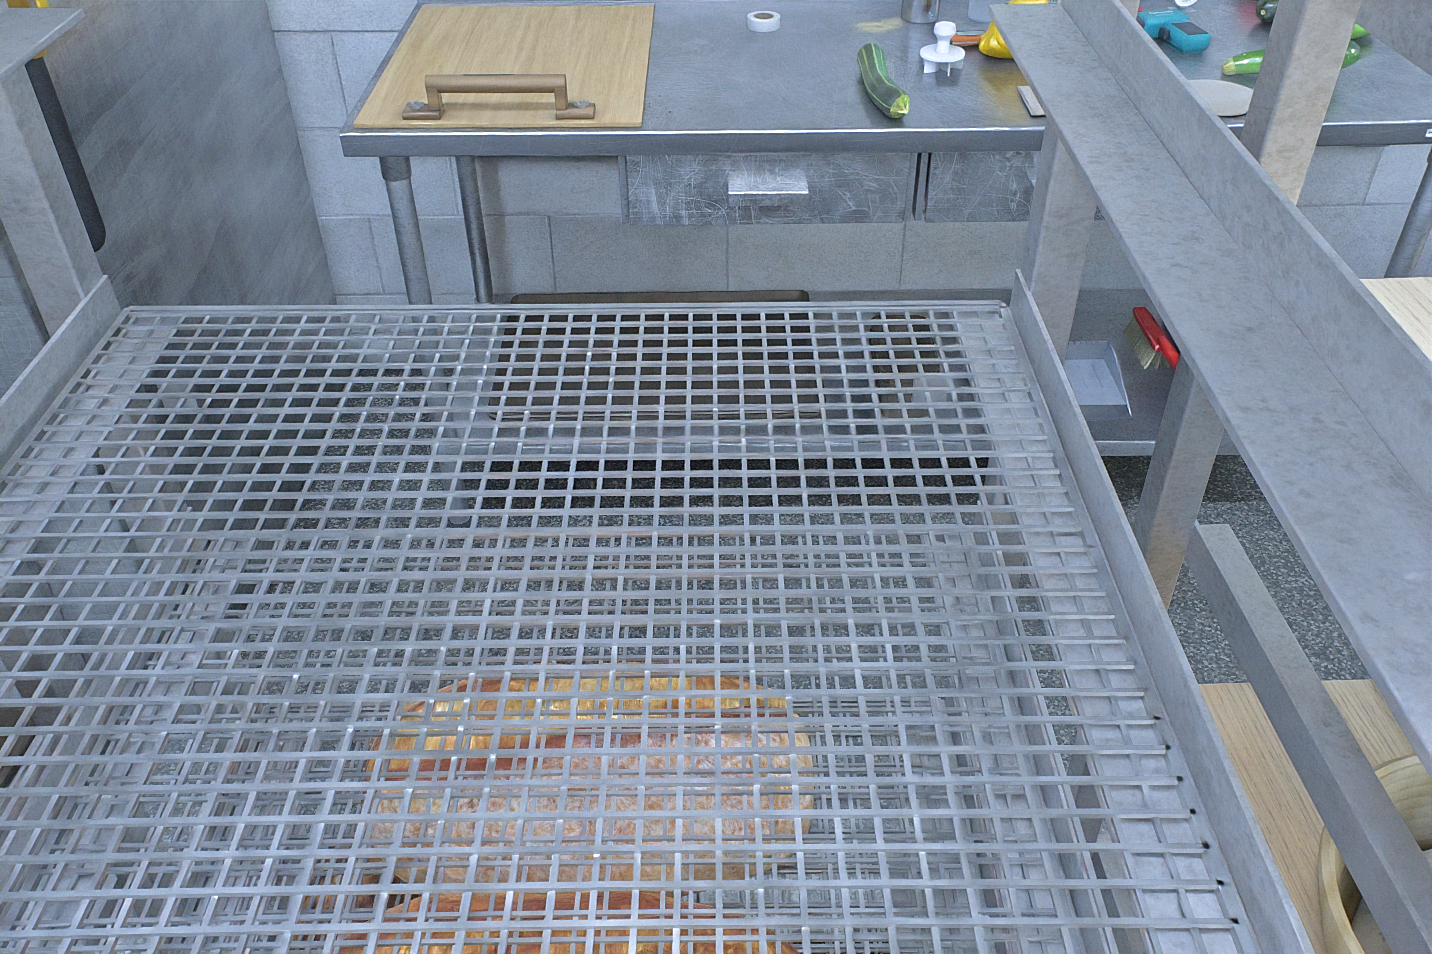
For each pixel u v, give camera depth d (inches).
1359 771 23.16
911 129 74.20
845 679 85.25
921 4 88.62
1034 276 23.54
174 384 22.89
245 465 90.86
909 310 24.72
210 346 84.86
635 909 14.06
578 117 74.62
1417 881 21.32
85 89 68.77
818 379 22.77
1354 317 11.64
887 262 110.76
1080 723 16.20
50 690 29.56
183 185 80.97
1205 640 88.06
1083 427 20.19
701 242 109.43
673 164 76.27
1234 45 84.91
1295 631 88.74
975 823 28.86
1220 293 13.29
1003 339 24.03
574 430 92.38
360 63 99.42
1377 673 8.97
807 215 78.46
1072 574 18.49
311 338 23.94
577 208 107.33
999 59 83.41
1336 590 9.60
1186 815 15.01
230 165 88.77
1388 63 81.63
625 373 97.47
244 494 20.08
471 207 101.71
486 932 20.50
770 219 78.62
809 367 97.90
